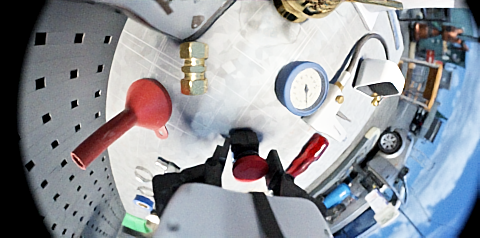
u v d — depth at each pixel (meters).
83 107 0.055
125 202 0.198
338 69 0.157
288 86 0.118
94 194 0.074
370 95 0.190
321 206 0.076
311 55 0.139
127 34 0.076
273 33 0.119
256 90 0.145
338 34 0.131
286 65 0.139
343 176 2.233
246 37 0.116
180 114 0.136
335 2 0.058
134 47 0.086
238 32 0.112
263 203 0.056
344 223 1.898
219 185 0.067
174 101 0.127
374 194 1.278
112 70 0.085
